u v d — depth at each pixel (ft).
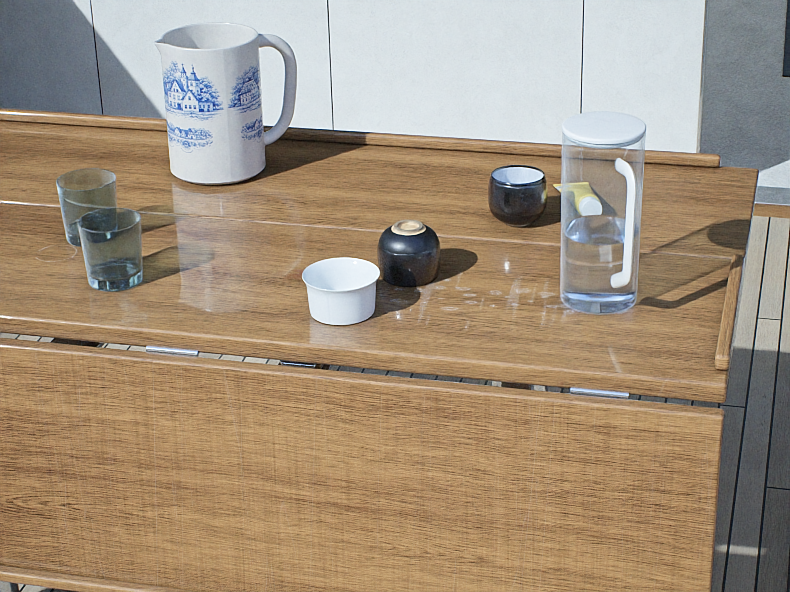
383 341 6.913
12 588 8.659
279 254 7.718
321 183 8.513
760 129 15.686
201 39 8.630
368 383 6.804
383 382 6.792
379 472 6.961
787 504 10.007
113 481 7.319
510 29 14.004
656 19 13.663
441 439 6.824
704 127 15.772
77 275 7.569
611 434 6.622
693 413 6.506
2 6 15.079
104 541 7.465
